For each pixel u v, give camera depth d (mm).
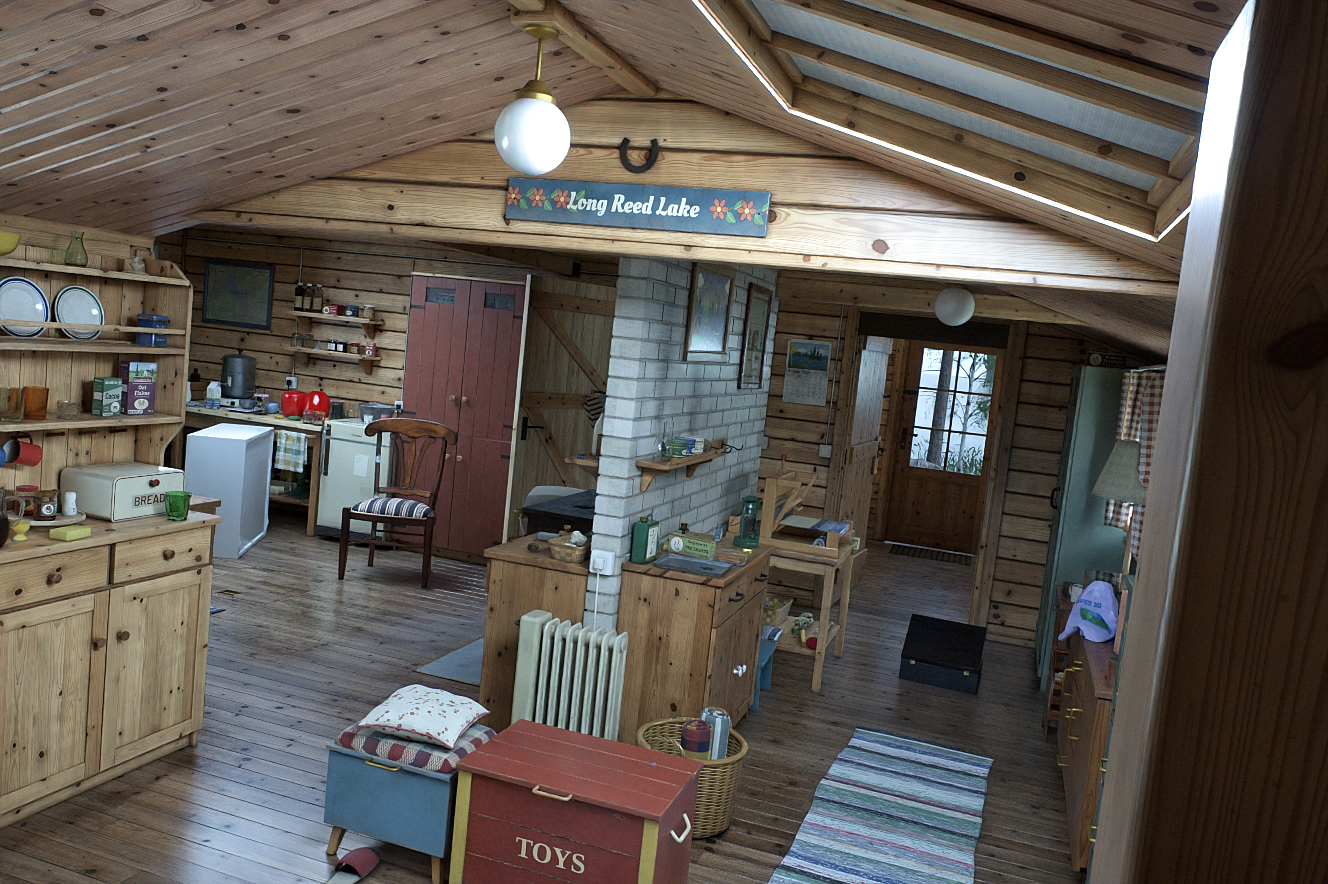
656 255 2987
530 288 6403
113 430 3637
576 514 4819
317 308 7776
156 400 3713
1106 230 2364
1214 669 264
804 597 6813
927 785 4088
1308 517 255
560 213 3070
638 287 3784
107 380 3459
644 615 3893
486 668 4089
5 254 3023
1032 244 2668
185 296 3647
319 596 5839
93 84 2373
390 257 7685
